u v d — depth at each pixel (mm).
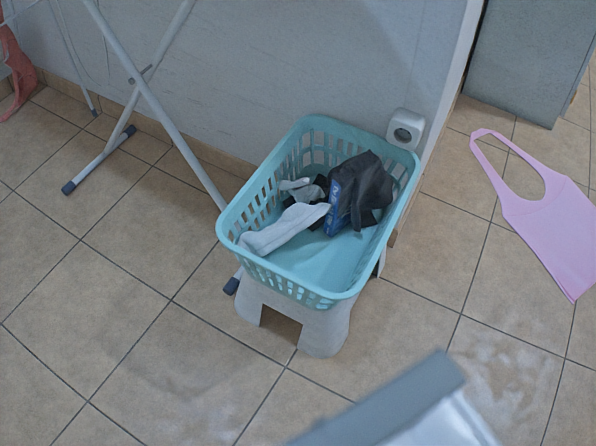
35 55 1704
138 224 1308
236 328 1084
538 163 1410
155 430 907
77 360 1021
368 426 253
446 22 767
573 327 998
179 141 1070
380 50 886
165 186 1404
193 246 1254
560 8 1245
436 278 1150
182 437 896
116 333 1075
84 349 1043
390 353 1017
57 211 1343
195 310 1120
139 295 1151
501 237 1223
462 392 927
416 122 907
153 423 918
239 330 1081
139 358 1030
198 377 998
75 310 1117
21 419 904
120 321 1099
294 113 1132
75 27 1426
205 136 1400
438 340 1028
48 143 1548
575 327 996
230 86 1199
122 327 1087
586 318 1008
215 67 1184
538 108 1506
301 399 953
